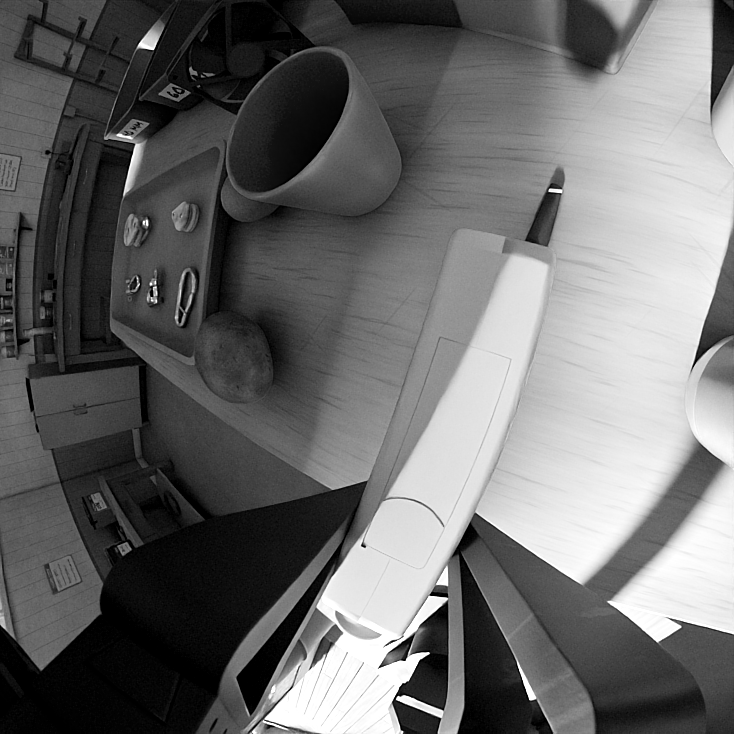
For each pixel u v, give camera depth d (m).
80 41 1.057
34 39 0.801
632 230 0.129
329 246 0.243
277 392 0.291
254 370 0.239
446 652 0.260
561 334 0.162
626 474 0.141
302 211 0.255
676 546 0.116
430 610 0.343
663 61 0.086
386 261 0.218
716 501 0.103
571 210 0.148
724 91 0.060
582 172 0.140
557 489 0.167
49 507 1.697
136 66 0.389
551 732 0.687
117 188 1.988
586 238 0.146
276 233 0.273
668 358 0.125
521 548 0.055
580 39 0.100
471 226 0.183
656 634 0.177
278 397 0.291
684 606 0.104
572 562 0.159
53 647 0.758
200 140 0.344
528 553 0.053
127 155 1.934
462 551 0.068
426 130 0.188
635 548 0.134
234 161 0.168
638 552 0.132
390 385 0.227
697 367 0.107
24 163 1.203
